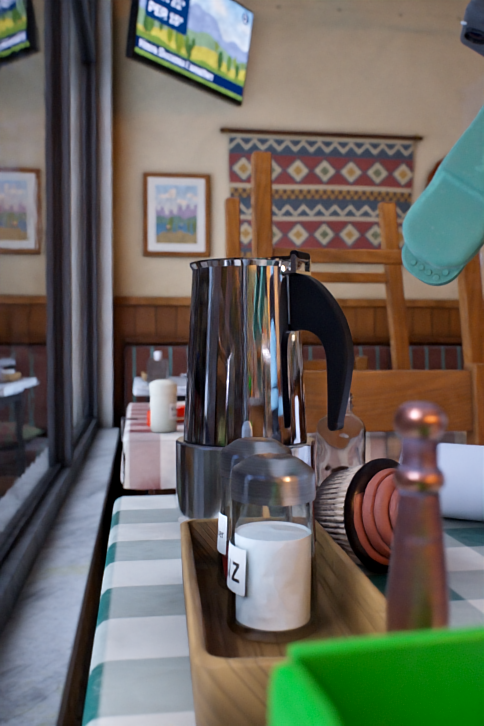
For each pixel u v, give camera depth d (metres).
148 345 3.365
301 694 0.092
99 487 1.847
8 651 0.852
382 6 3.497
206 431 0.469
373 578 0.392
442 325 3.598
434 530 0.157
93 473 2.050
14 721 0.693
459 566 0.414
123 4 3.320
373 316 3.545
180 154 3.381
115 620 0.331
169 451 1.017
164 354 3.324
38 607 0.997
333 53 3.470
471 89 3.577
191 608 0.264
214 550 0.397
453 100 3.565
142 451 1.012
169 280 3.395
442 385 1.027
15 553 1.090
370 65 3.498
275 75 3.433
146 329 3.387
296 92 3.451
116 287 3.360
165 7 2.830
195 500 0.469
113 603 0.353
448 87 3.559
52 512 1.448
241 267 0.463
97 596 2.455
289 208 3.452
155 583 0.383
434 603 0.156
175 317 3.405
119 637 0.312
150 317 3.388
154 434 1.031
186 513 0.477
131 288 3.370
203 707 0.219
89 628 2.147
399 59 3.518
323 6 3.455
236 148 3.398
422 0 3.524
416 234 0.254
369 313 3.541
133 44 2.737
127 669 0.281
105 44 3.119
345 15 3.472
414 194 3.553
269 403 0.464
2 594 0.913
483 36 0.285
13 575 0.992
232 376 0.462
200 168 3.397
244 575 0.296
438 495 0.159
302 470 0.299
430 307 3.586
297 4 3.436
